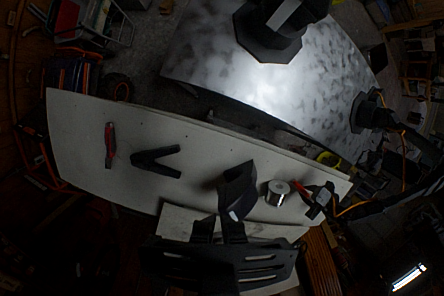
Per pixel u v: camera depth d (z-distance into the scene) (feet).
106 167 0.974
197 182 1.202
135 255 3.786
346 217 0.711
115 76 2.341
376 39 2.648
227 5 0.620
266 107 1.049
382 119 0.829
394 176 5.589
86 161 0.944
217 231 1.340
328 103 1.079
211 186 1.243
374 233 5.838
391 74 3.605
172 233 1.288
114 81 2.355
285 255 0.265
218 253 0.261
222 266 0.250
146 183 1.144
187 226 1.241
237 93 0.973
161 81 3.458
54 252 1.703
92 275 1.384
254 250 0.264
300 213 1.752
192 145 1.034
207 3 0.598
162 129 0.943
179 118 0.980
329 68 0.904
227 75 0.900
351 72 0.918
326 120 1.168
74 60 1.244
